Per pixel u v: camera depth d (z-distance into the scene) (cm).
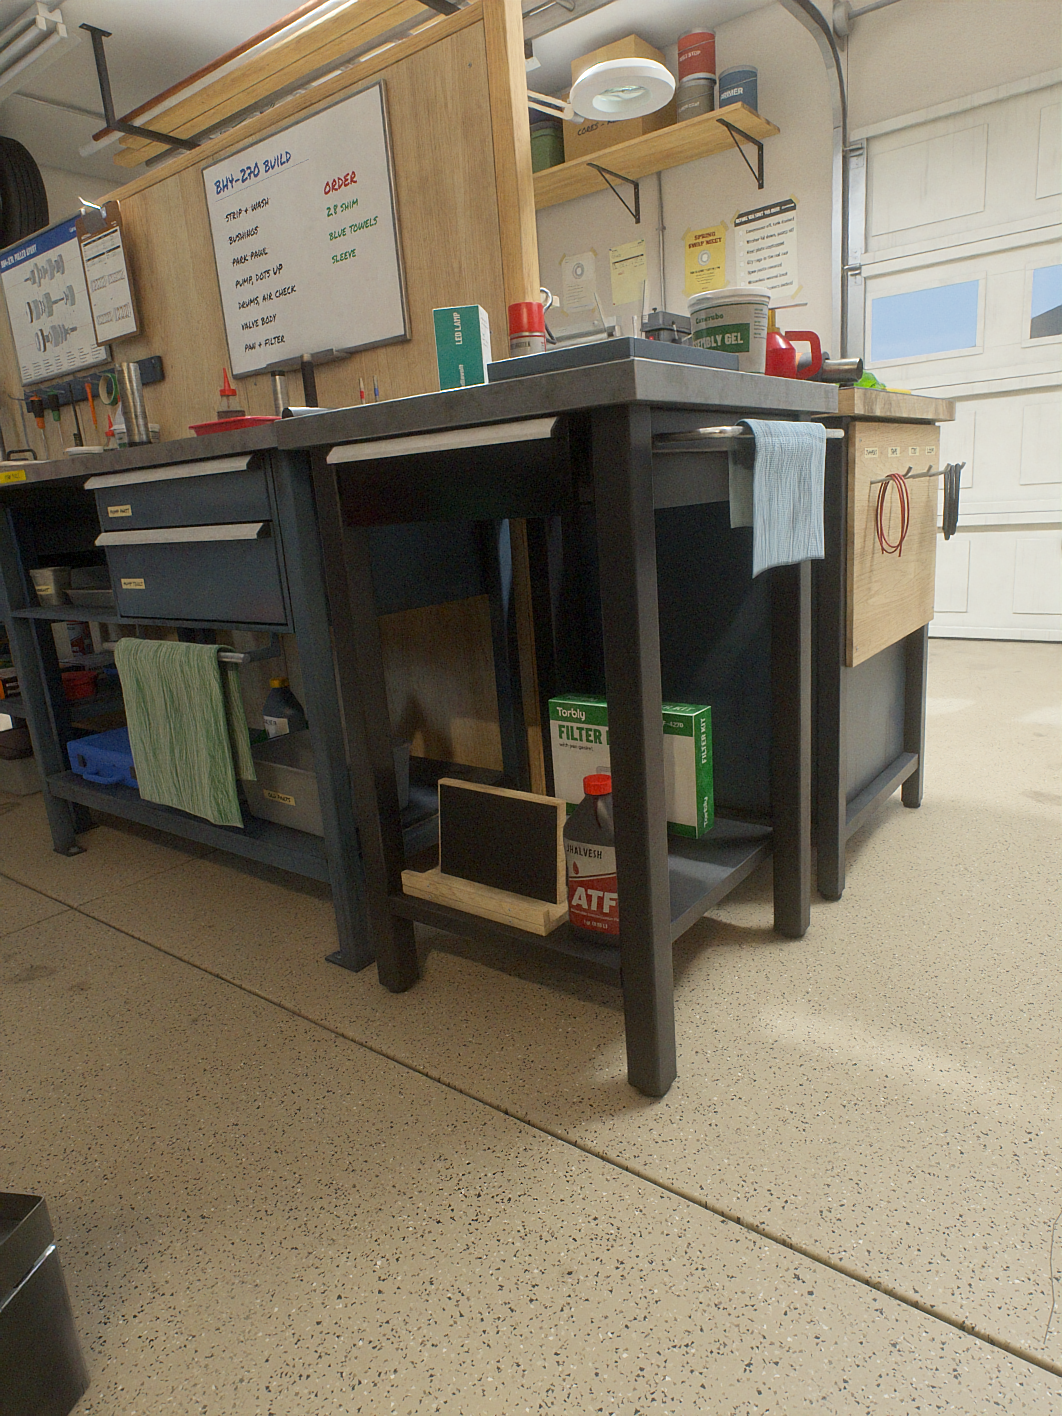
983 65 342.3
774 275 407.8
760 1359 79.9
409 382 185.1
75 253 246.5
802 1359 79.6
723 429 95.2
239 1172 107.3
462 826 137.4
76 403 267.2
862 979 138.0
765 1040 124.9
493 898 126.5
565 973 146.0
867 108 369.5
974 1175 98.6
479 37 156.4
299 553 134.4
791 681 140.1
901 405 156.7
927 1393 75.9
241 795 181.2
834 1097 112.5
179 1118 117.8
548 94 453.3
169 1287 92.0
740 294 111.5
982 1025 124.6
